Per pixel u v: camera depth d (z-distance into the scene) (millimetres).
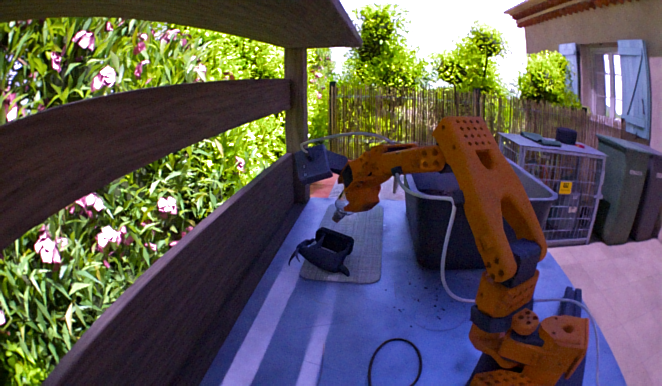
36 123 115
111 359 173
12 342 292
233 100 428
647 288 1218
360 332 366
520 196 241
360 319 390
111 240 670
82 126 165
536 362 191
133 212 929
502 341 230
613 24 2224
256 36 462
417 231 487
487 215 221
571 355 167
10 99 343
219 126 394
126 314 210
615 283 1440
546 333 192
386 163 361
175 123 295
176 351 278
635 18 1656
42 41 440
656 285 1188
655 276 1290
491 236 216
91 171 180
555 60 2529
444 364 301
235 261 455
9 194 93
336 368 308
